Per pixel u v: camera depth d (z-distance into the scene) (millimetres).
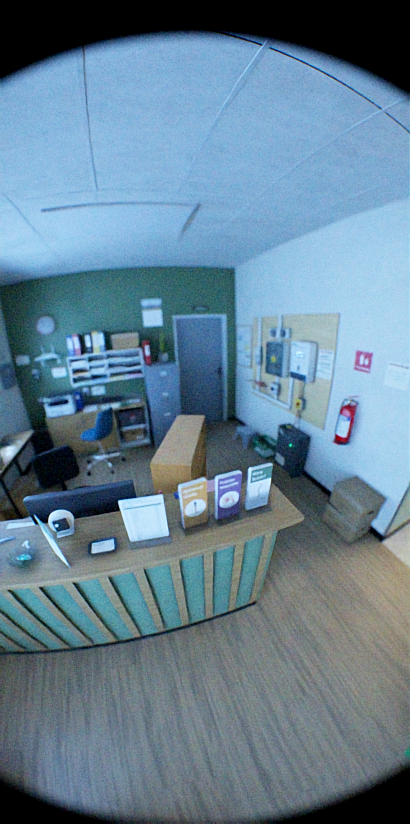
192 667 1086
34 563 709
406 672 779
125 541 826
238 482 863
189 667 1087
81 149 706
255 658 1106
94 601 944
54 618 934
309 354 2252
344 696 787
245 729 735
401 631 1025
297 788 395
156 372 3251
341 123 502
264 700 869
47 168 779
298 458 2669
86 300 3103
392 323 1416
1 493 2379
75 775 460
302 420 2740
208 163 947
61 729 681
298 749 587
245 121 604
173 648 1201
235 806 358
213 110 546
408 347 1341
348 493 1788
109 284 3104
